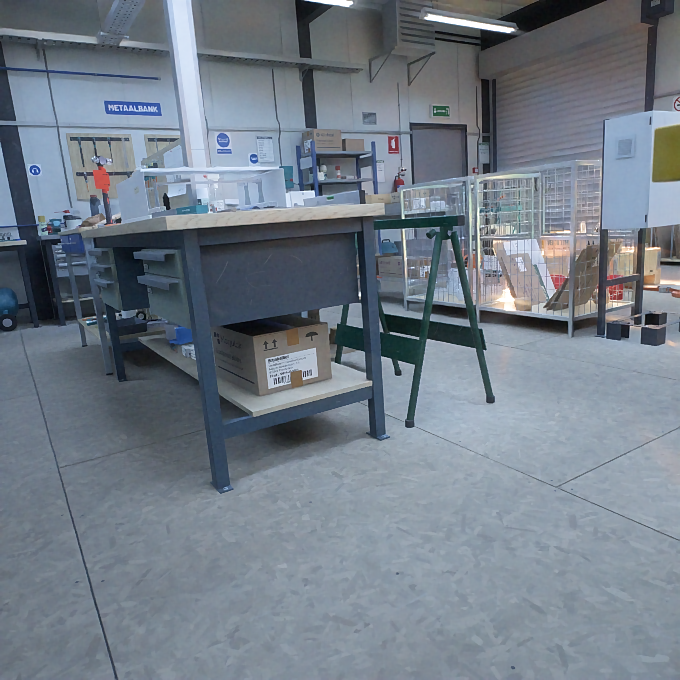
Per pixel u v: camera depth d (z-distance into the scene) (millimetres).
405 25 7026
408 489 1654
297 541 1427
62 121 5694
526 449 1865
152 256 1724
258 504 1632
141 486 1806
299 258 1818
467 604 1152
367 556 1341
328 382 2024
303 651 1059
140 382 3084
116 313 4339
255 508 1610
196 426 2323
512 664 992
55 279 5263
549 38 7333
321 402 1903
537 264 4088
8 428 2477
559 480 1640
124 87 5956
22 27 5394
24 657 1097
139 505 1680
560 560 1271
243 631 1123
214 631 1129
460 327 2317
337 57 7258
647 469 1666
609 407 2187
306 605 1185
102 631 1163
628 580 1188
